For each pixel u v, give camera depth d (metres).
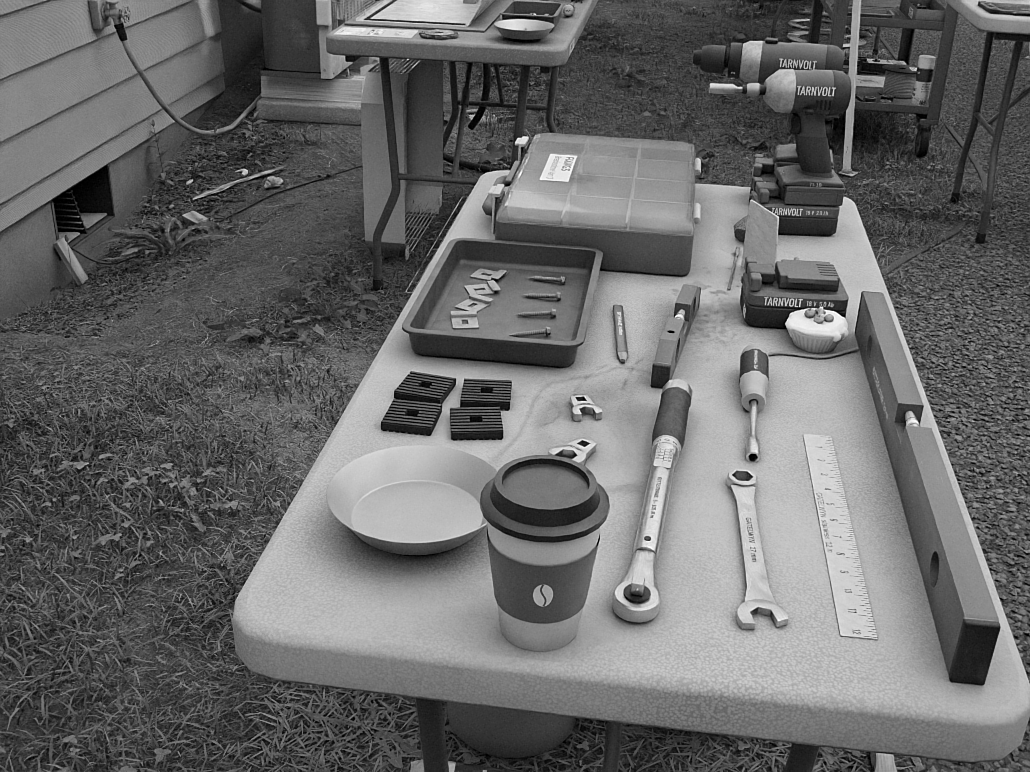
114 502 2.331
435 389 1.187
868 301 1.308
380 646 0.849
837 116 4.670
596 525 0.795
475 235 1.624
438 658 0.842
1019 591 2.155
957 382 2.917
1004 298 3.435
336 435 1.118
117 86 4.198
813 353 1.312
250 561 2.170
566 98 5.466
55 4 3.721
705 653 0.850
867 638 0.868
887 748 0.818
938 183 4.441
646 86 5.746
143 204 4.363
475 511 0.988
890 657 0.851
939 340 3.153
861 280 1.515
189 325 3.106
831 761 1.753
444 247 1.579
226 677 1.886
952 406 2.810
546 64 2.819
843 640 0.867
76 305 3.582
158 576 2.120
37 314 3.548
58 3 3.739
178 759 1.724
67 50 3.806
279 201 4.168
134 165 4.426
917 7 4.727
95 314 3.406
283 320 3.077
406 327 1.260
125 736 1.762
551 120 3.915
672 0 8.023
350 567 0.931
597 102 5.420
